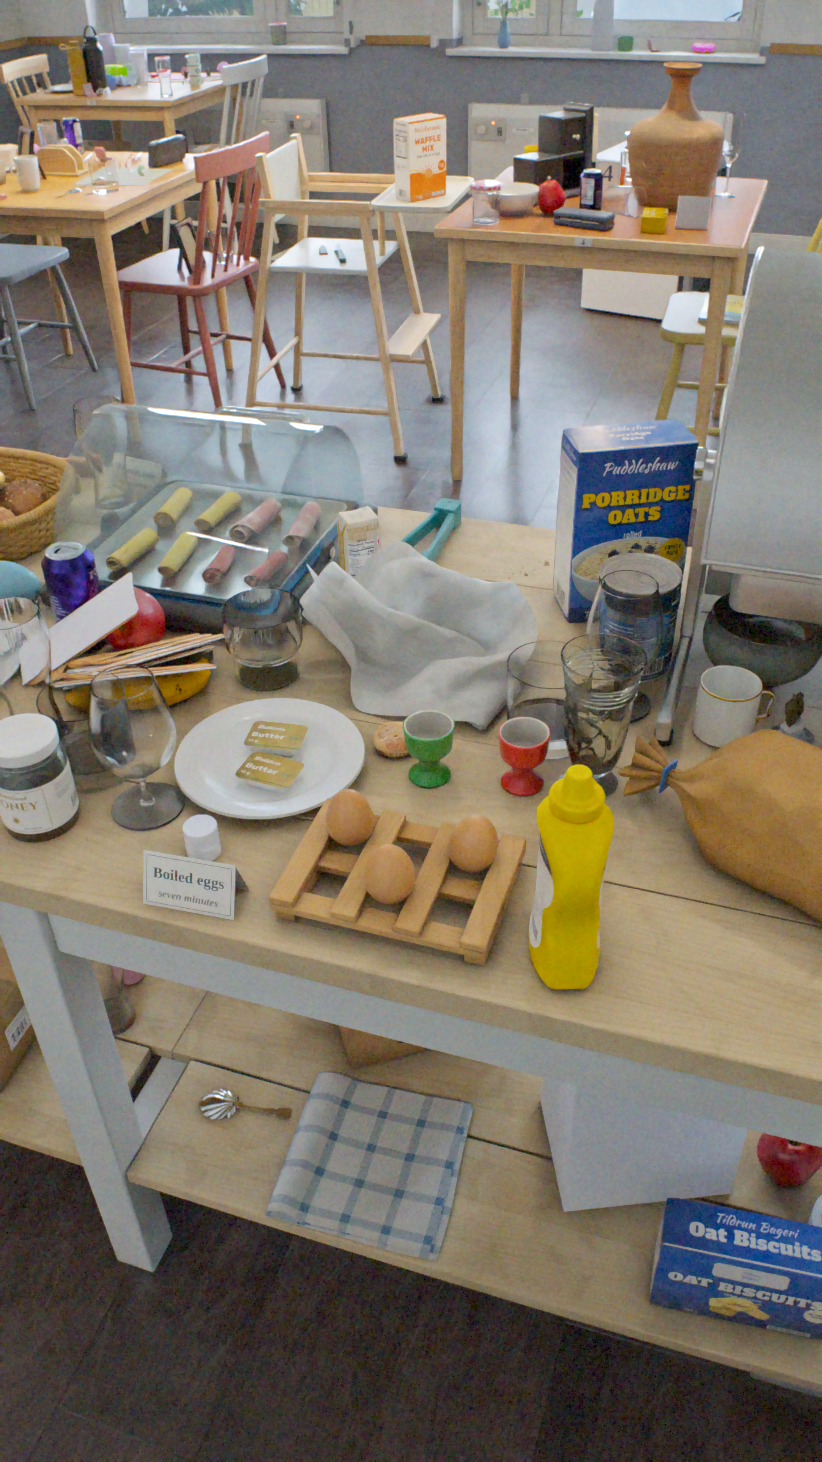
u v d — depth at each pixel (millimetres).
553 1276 1277
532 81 5274
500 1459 1340
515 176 3190
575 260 2982
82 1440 1365
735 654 1197
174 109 5029
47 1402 1401
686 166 3001
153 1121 1474
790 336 954
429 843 1029
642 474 1250
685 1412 1376
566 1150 1288
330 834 1014
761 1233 1180
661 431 1265
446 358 4327
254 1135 1431
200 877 985
